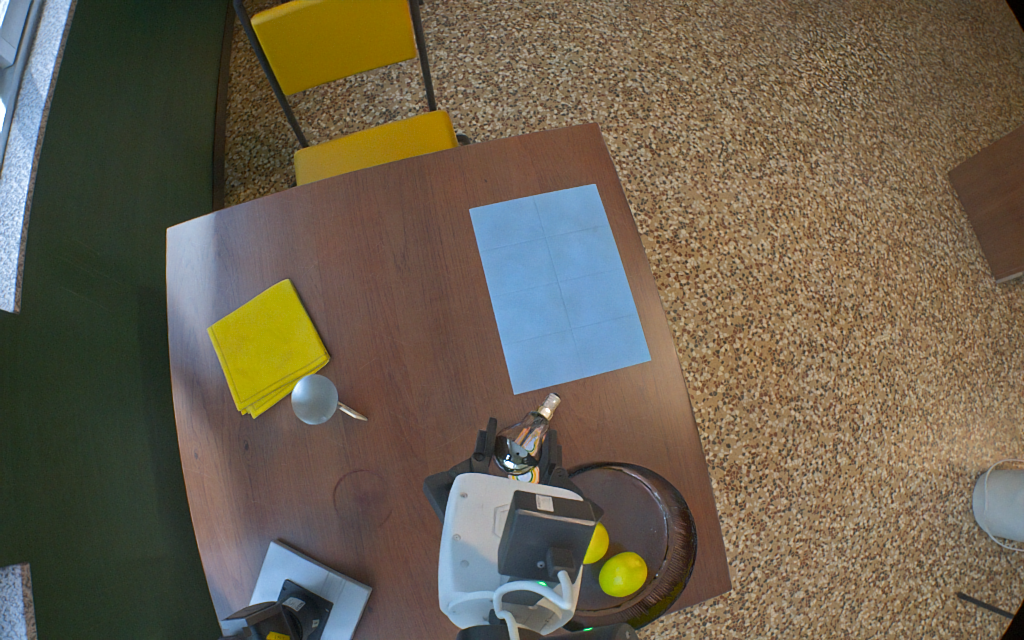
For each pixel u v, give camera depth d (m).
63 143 0.767
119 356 0.910
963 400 1.435
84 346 0.790
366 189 0.815
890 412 1.437
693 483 0.696
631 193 1.634
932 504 1.345
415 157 0.828
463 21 1.834
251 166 1.680
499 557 0.254
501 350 0.748
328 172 1.141
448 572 0.305
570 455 0.710
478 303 0.765
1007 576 1.263
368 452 0.712
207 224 0.805
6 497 0.514
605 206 0.803
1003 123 1.770
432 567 0.672
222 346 0.743
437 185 0.814
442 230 0.795
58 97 0.750
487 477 0.367
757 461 1.416
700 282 1.557
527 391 0.732
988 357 1.475
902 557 1.304
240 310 0.757
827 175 1.663
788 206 1.627
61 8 0.775
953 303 1.533
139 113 1.094
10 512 0.514
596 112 1.715
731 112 1.724
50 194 0.724
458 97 1.734
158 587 0.803
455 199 0.808
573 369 0.739
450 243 0.789
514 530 0.241
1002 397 1.432
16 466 0.546
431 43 1.804
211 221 0.807
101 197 0.908
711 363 1.493
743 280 1.558
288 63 0.913
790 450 1.420
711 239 1.594
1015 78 1.850
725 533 1.364
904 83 1.812
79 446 0.708
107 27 0.921
